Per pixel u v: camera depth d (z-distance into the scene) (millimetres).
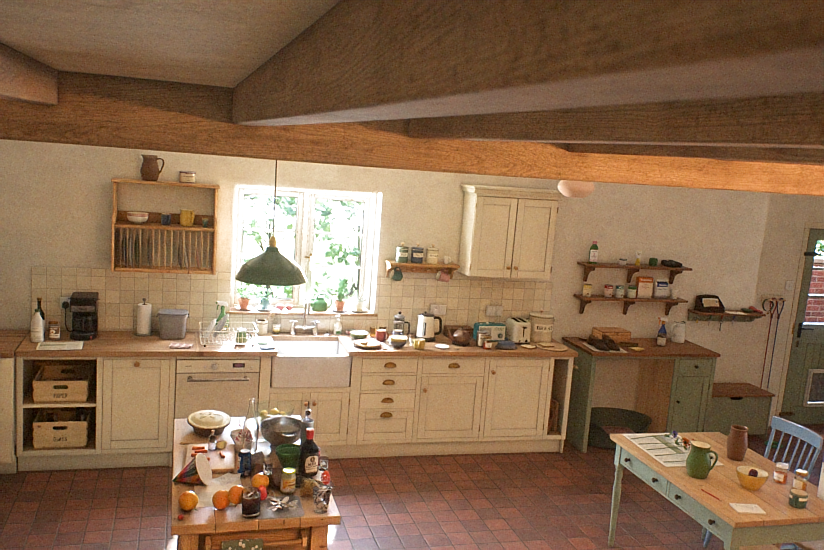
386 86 563
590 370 6948
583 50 288
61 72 2128
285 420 4346
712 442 5324
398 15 536
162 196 6281
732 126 993
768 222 7822
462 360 6583
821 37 184
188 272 6204
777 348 8116
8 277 6092
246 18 908
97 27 1111
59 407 6228
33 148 5982
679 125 1097
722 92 311
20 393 5710
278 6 808
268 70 1336
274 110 1239
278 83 1194
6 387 5566
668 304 7642
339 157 2360
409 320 7004
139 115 2196
